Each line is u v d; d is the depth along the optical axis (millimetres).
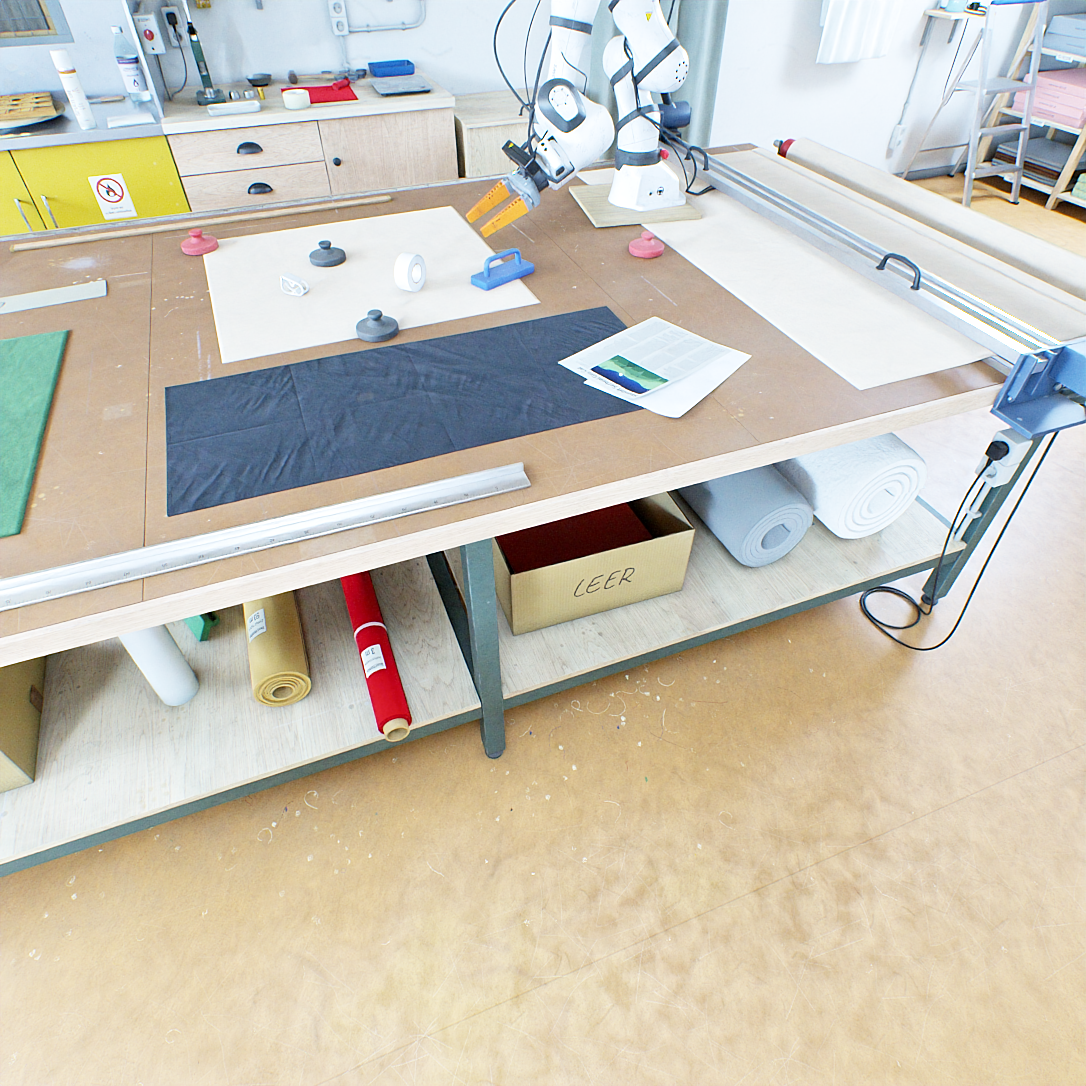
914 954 1447
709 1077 1302
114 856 1595
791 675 1942
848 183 2279
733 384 1348
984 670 1952
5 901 1526
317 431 1240
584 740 1801
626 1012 1376
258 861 1586
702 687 1915
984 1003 1385
